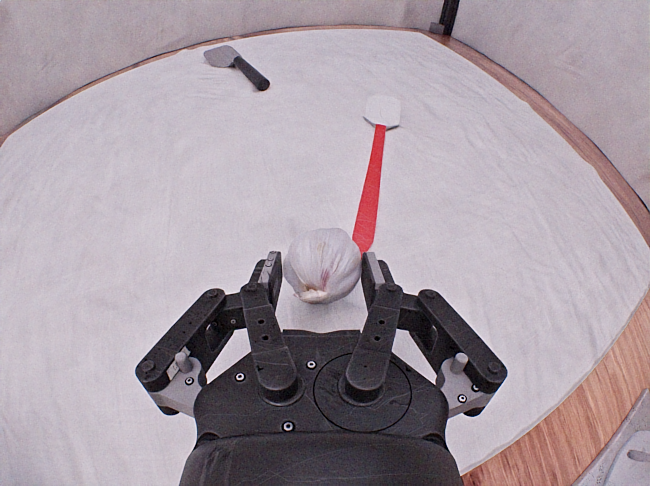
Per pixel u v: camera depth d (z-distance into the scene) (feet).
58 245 0.775
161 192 0.910
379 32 2.120
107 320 0.644
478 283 0.740
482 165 1.036
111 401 0.522
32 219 0.848
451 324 0.331
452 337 0.309
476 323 0.674
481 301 0.709
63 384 0.517
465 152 1.076
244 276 0.740
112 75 1.771
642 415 0.397
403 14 2.218
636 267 0.771
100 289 0.667
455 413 0.252
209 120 1.164
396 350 0.641
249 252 0.782
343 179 0.946
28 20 0.880
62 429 0.442
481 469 0.461
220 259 0.742
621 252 0.816
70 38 1.314
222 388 0.247
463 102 1.356
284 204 0.881
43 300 0.632
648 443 0.284
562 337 0.633
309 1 1.948
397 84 1.408
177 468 0.457
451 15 2.182
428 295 0.384
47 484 0.323
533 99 1.597
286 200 0.890
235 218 0.847
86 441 0.443
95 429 0.469
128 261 0.752
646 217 0.982
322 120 1.150
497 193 0.948
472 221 0.866
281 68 1.497
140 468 0.439
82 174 0.994
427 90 1.396
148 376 0.243
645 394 0.436
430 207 0.891
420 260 0.780
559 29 1.209
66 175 1.000
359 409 0.231
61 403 0.484
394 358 0.290
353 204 0.885
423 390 0.246
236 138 1.076
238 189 0.915
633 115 0.940
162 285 0.698
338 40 1.877
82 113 1.380
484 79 1.647
